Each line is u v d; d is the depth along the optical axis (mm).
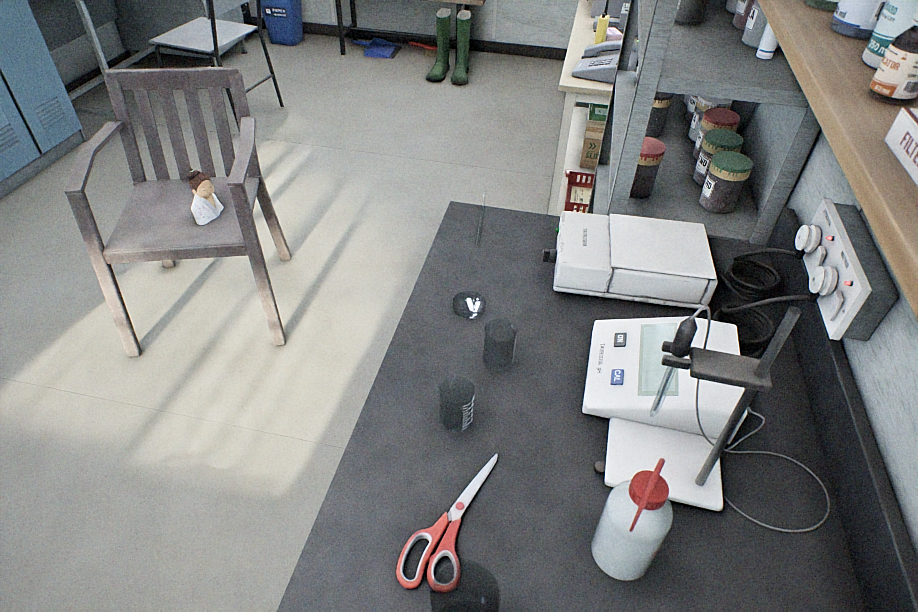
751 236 1265
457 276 1116
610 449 820
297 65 4076
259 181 2191
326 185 2965
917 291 364
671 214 1341
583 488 799
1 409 1927
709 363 648
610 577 713
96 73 3762
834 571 725
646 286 1035
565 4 4029
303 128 3403
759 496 797
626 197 1266
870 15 649
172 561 1583
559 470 818
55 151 3057
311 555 723
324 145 3264
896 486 713
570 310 1055
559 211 2527
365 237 2657
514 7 4110
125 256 1862
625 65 1945
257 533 1645
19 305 2282
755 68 1136
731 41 1243
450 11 3847
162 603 1505
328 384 2038
